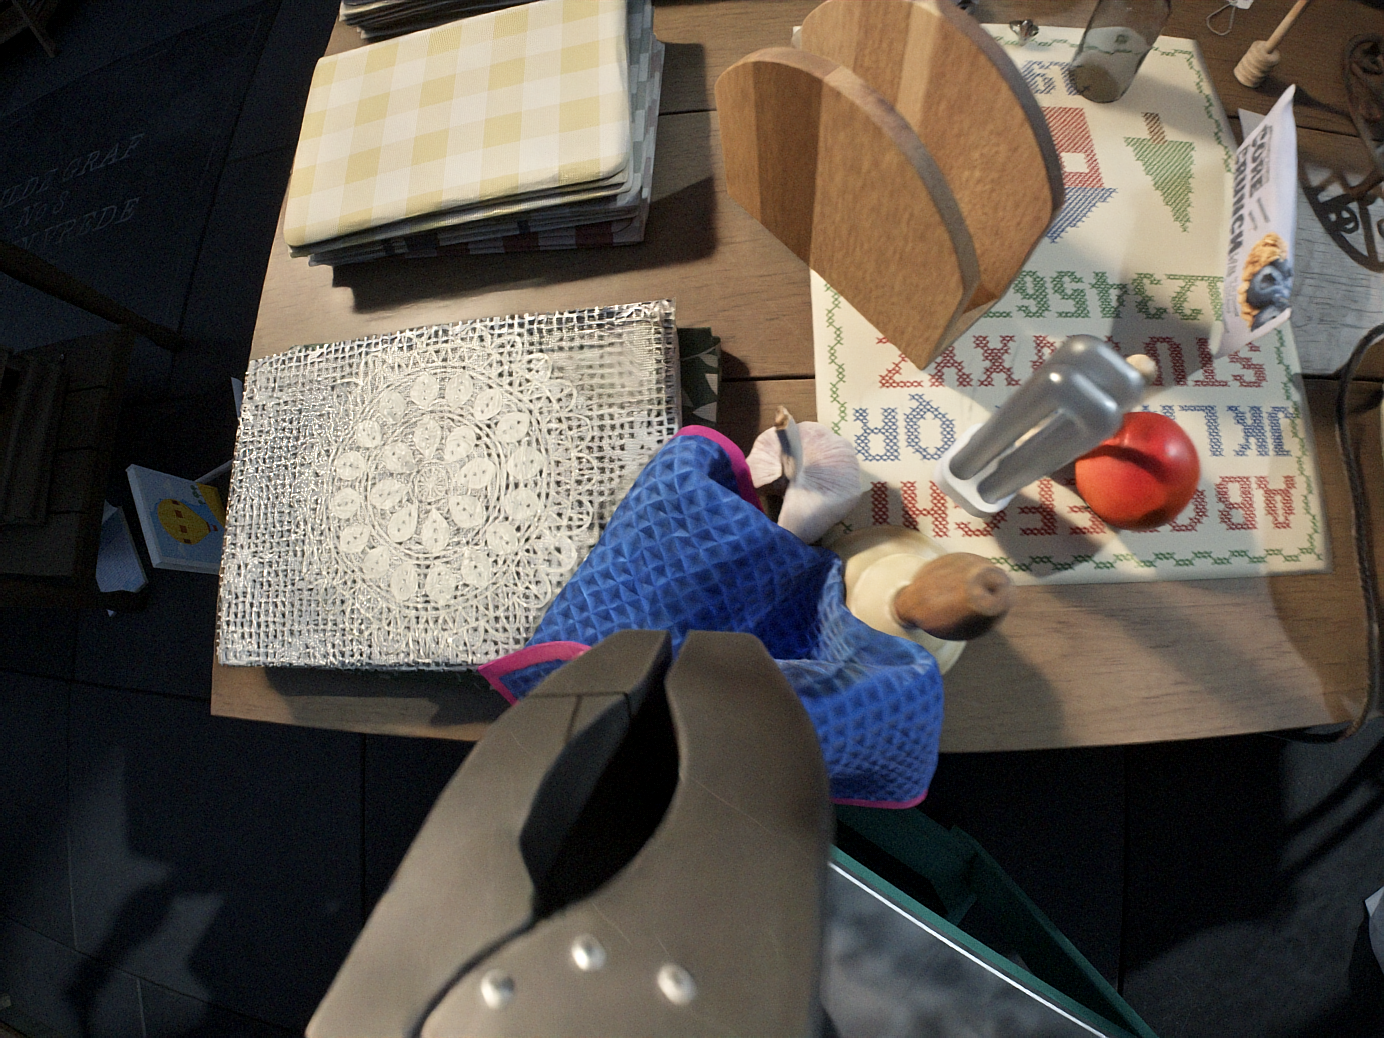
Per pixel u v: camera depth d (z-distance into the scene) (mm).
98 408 1098
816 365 331
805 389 329
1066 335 317
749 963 72
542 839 100
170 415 1253
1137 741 279
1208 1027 834
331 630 306
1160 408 304
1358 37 297
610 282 354
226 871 1089
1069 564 297
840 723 200
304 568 309
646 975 72
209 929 1071
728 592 273
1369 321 296
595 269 357
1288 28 283
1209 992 847
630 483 297
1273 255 258
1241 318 281
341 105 354
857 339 330
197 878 1093
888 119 207
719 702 120
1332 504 283
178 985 1057
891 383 324
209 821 1111
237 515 316
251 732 1132
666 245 354
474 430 310
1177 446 252
